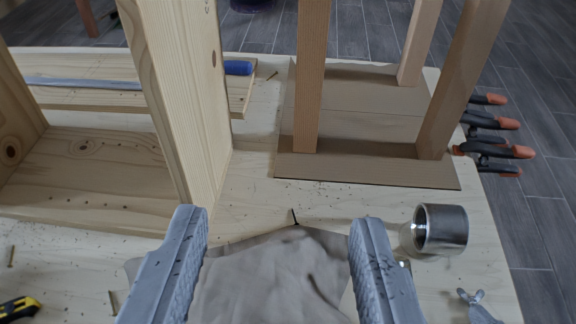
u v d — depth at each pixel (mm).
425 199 550
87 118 670
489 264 472
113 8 2110
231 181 568
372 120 673
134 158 574
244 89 709
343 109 694
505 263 473
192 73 373
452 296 441
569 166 1326
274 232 499
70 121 664
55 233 492
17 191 520
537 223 1137
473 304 423
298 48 464
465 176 585
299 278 401
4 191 519
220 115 510
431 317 423
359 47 1909
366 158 604
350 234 145
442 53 1899
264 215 525
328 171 582
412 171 585
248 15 2160
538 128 1483
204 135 439
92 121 664
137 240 490
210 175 483
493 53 1931
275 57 830
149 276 101
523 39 2083
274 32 2007
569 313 919
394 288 104
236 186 562
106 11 2220
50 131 617
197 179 425
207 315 336
